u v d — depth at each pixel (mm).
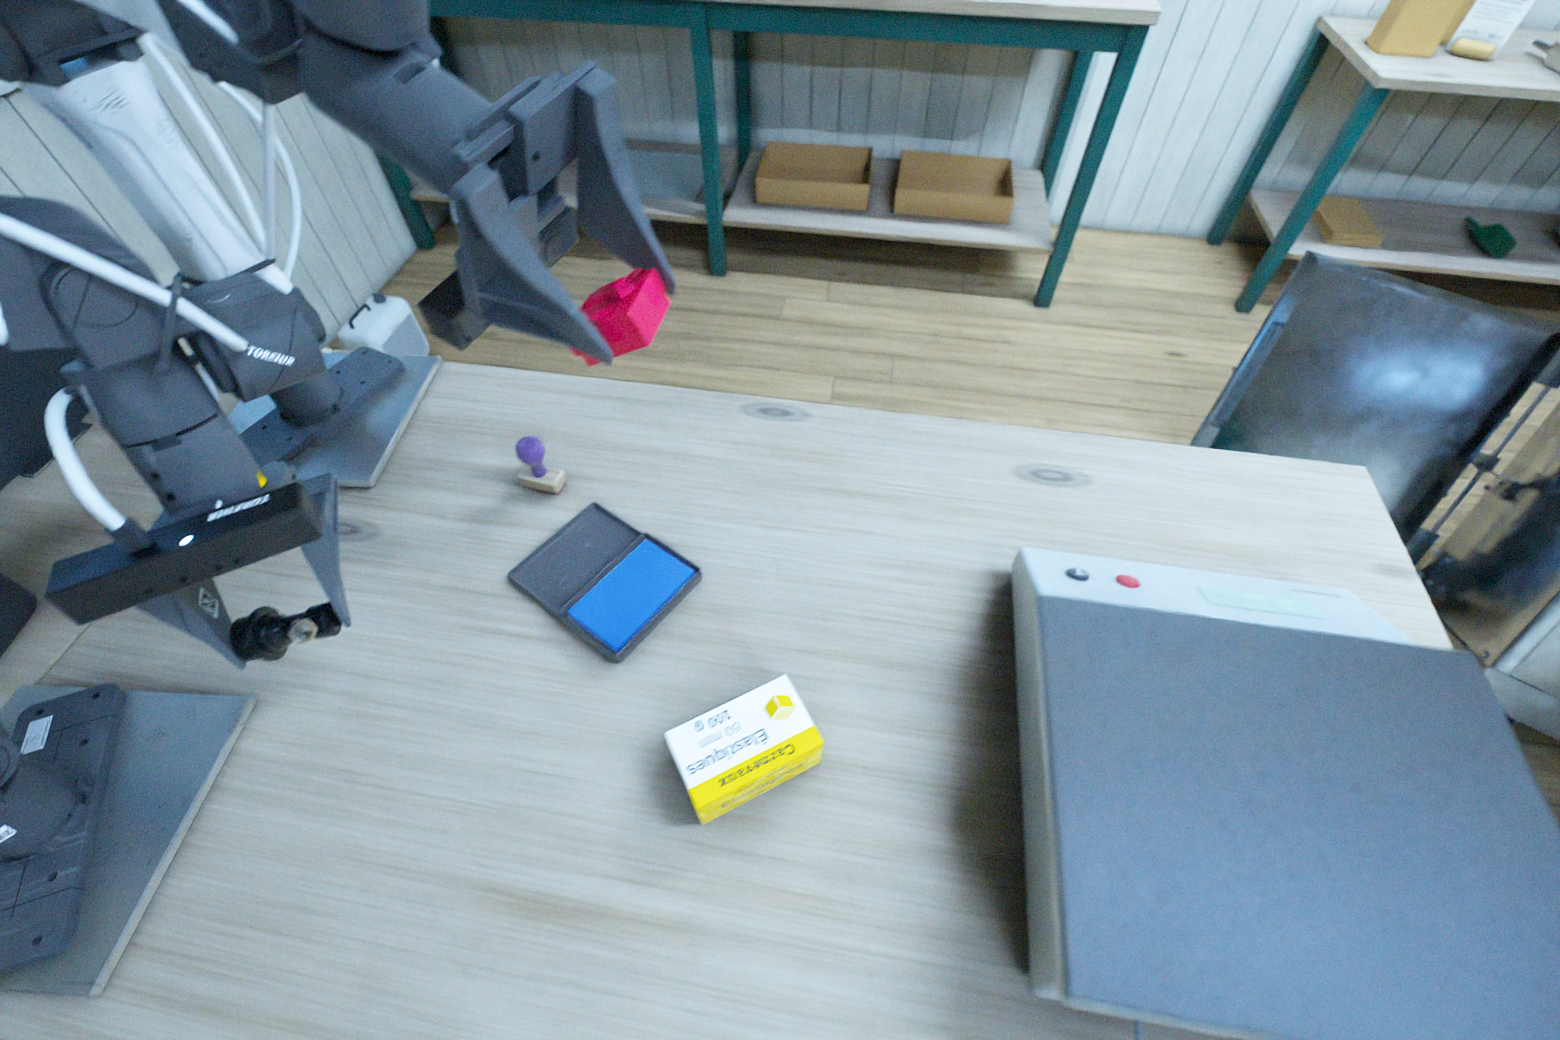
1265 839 387
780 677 517
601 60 2573
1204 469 708
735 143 2734
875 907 461
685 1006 427
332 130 2191
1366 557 638
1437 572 1513
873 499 683
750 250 2652
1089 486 694
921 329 2341
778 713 499
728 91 2585
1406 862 379
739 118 2597
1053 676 450
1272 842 386
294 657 577
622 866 477
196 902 463
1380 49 1886
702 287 2498
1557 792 1384
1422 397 1503
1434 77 1793
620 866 477
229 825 493
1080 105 2424
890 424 749
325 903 463
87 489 337
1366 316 1521
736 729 492
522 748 529
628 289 402
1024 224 2346
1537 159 2308
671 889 468
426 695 556
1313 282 1555
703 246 2671
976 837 488
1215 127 2405
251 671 569
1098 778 409
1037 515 670
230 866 477
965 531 658
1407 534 1584
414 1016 424
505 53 2608
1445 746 420
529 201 375
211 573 381
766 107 2608
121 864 469
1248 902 367
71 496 688
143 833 481
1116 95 1870
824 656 577
